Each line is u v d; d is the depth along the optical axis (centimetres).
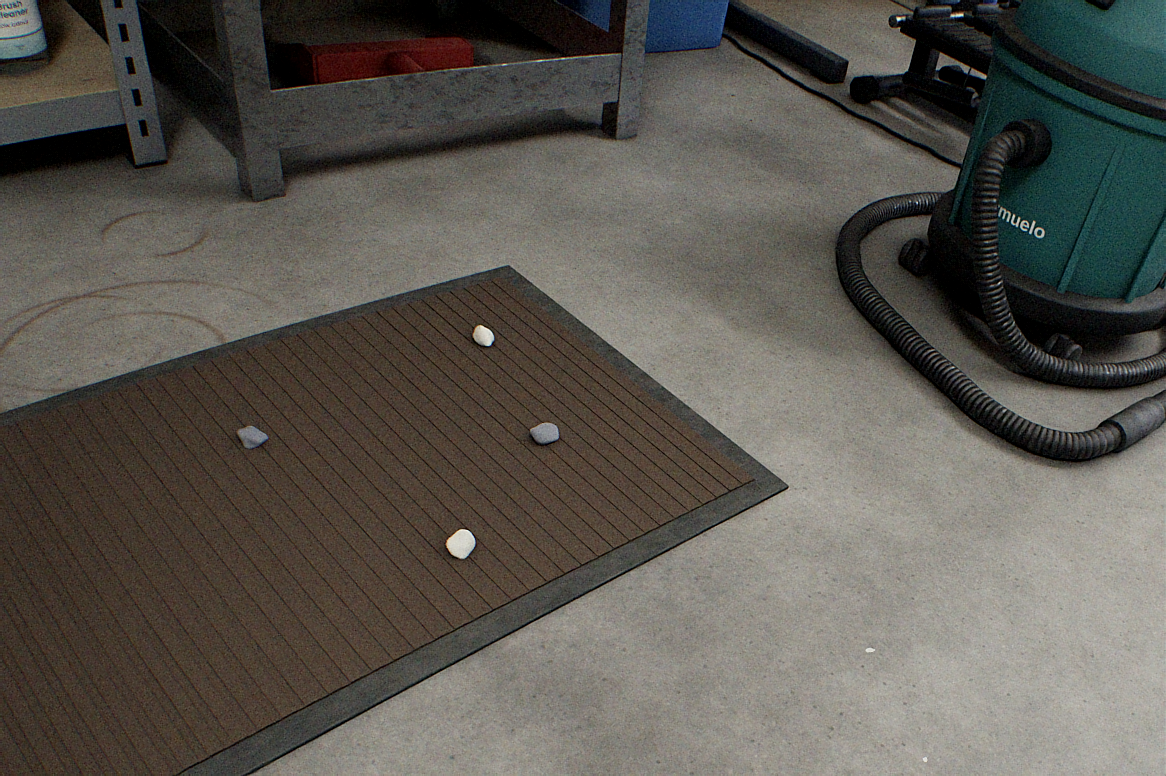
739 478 95.5
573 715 73.3
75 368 85.0
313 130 110.3
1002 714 83.9
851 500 98.6
